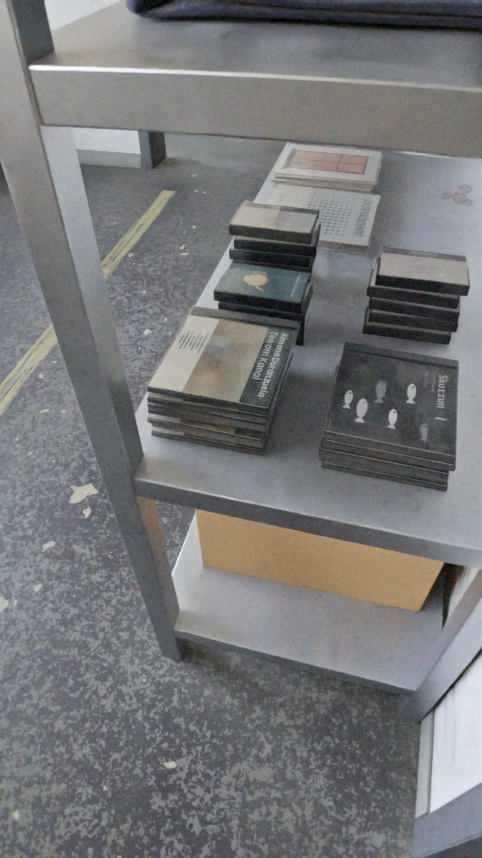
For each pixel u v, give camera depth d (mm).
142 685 887
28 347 1500
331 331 704
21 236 1940
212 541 825
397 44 297
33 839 742
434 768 732
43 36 293
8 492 1162
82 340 423
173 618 809
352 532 515
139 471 554
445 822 609
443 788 671
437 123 255
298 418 599
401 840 734
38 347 1499
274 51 289
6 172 333
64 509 1129
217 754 815
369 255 832
